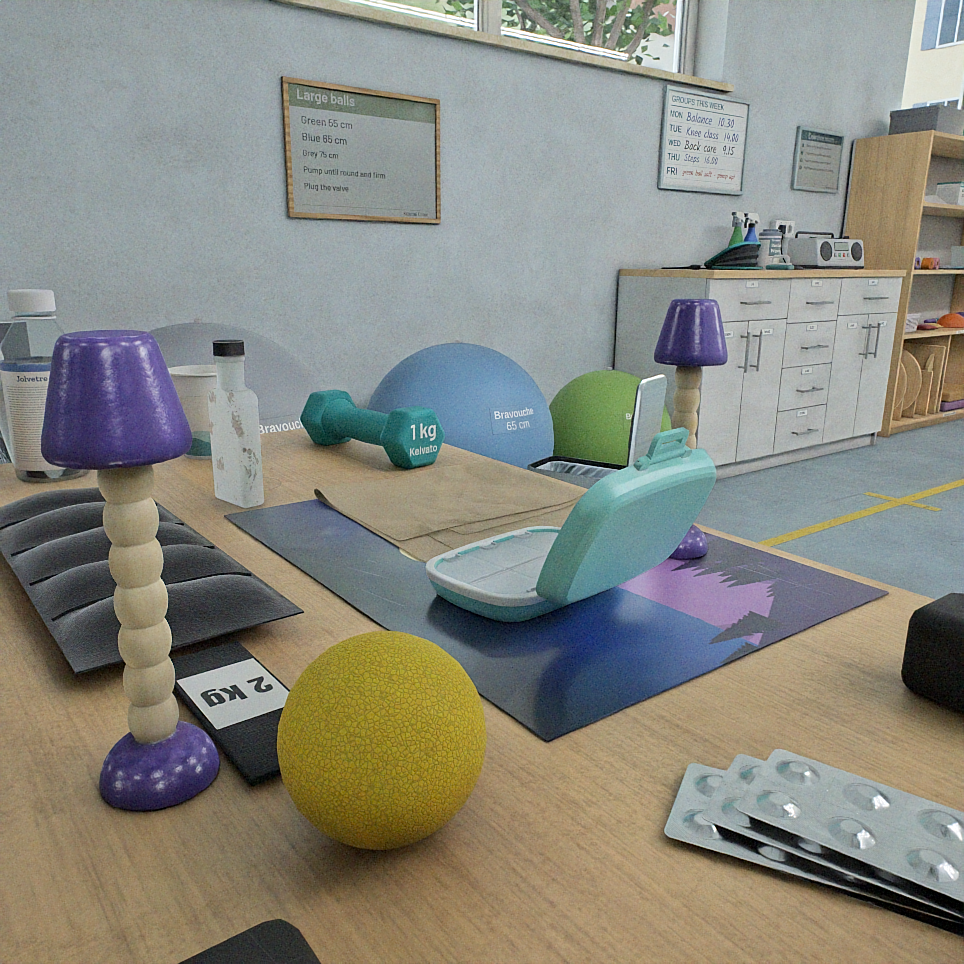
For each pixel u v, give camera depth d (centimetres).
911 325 464.5
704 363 50.9
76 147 231.5
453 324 319.8
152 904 25.2
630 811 29.6
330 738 24.7
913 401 470.4
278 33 257.6
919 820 27.9
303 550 55.1
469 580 46.0
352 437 83.4
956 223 532.2
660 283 347.1
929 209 455.2
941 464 397.4
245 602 42.4
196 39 244.0
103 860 27.0
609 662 40.1
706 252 399.0
